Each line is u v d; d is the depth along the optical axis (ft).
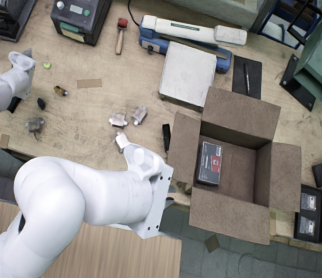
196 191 2.866
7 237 0.902
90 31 3.362
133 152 1.418
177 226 6.017
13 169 5.887
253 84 3.855
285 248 6.183
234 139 3.391
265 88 3.874
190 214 2.758
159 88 3.383
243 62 3.931
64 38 3.687
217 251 5.986
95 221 1.137
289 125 3.768
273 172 3.040
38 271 0.916
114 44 3.757
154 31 3.628
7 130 3.265
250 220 2.836
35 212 0.847
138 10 3.952
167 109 3.603
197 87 3.482
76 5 3.321
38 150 3.254
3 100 2.071
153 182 1.443
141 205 1.311
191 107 3.654
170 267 3.037
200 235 6.029
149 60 3.760
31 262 0.871
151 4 4.008
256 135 3.138
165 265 3.036
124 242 3.045
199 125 3.086
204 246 5.979
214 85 3.785
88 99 3.501
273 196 2.963
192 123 3.054
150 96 3.621
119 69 3.667
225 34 3.232
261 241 2.757
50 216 0.855
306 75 3.486
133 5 3.964
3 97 2.063
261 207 2.913
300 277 6.041
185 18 4.017
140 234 1.456
